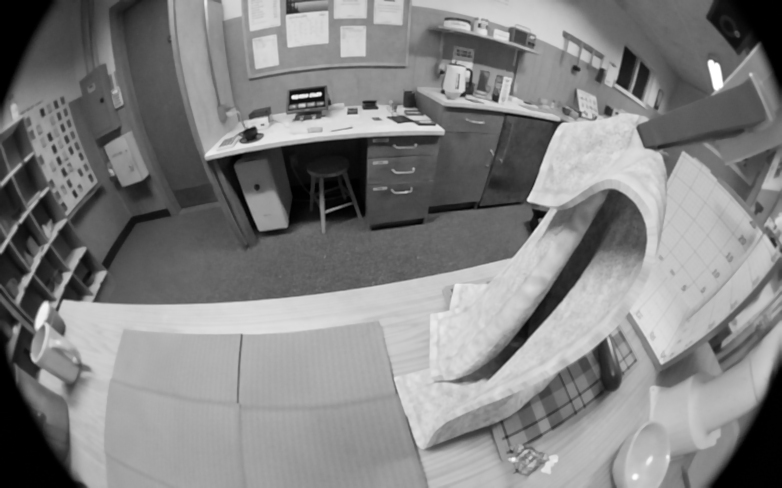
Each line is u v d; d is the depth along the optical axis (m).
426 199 1.569
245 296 1.187
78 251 0.660
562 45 1.442
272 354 0.222
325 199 1.931
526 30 1.344
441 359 0.227
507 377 0.104
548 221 0.163
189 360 0.190
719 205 0.156
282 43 1.138
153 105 1.076
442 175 1.587
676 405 0.088
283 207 1.473
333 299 0.294
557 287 0.192
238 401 0.174
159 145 1.303
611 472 0.089
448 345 0.237
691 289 0.226
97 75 0.536
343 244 1.560
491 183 1.752
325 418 0.177
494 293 0.201
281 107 1.451
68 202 0.620
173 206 1.639
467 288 0.297
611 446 0.118
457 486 0.129
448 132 1.370
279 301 0.283
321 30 1.151
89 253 0.754
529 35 1.270
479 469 0.141
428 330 0.268
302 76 1.347
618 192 0.099
